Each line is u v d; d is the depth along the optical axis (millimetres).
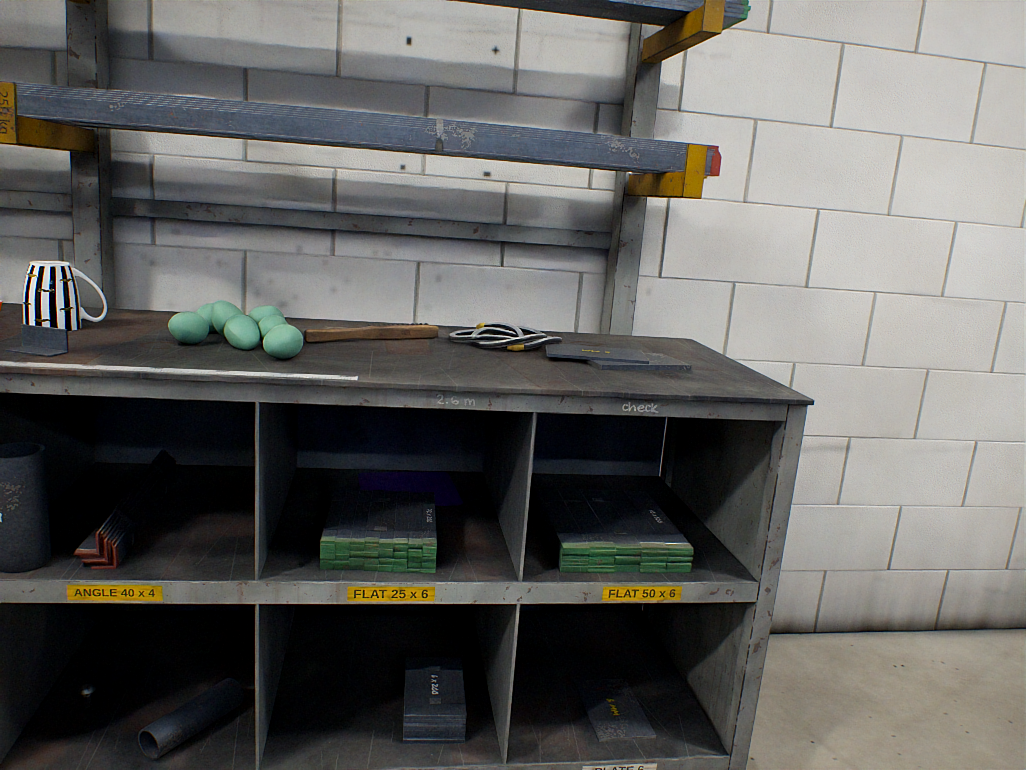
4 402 1365
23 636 1472
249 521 1578
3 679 1395
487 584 1404
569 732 1611
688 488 1898
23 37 1691
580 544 1474
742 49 1927
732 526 1653
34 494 1292
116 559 1343
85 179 1693
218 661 1751
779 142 1995
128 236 1817
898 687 2106
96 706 1566
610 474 2027
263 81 1785
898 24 1970
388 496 1614
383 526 1461
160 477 1647
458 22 1817
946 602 2405
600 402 1357
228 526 1547
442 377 1343
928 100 2027
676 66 1913
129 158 1780
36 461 1287
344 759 1482
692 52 1911
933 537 2343
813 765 1775
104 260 1751
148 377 1218
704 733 1640
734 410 1398
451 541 1563
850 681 2119
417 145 1531
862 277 2114
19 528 1285
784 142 1997
